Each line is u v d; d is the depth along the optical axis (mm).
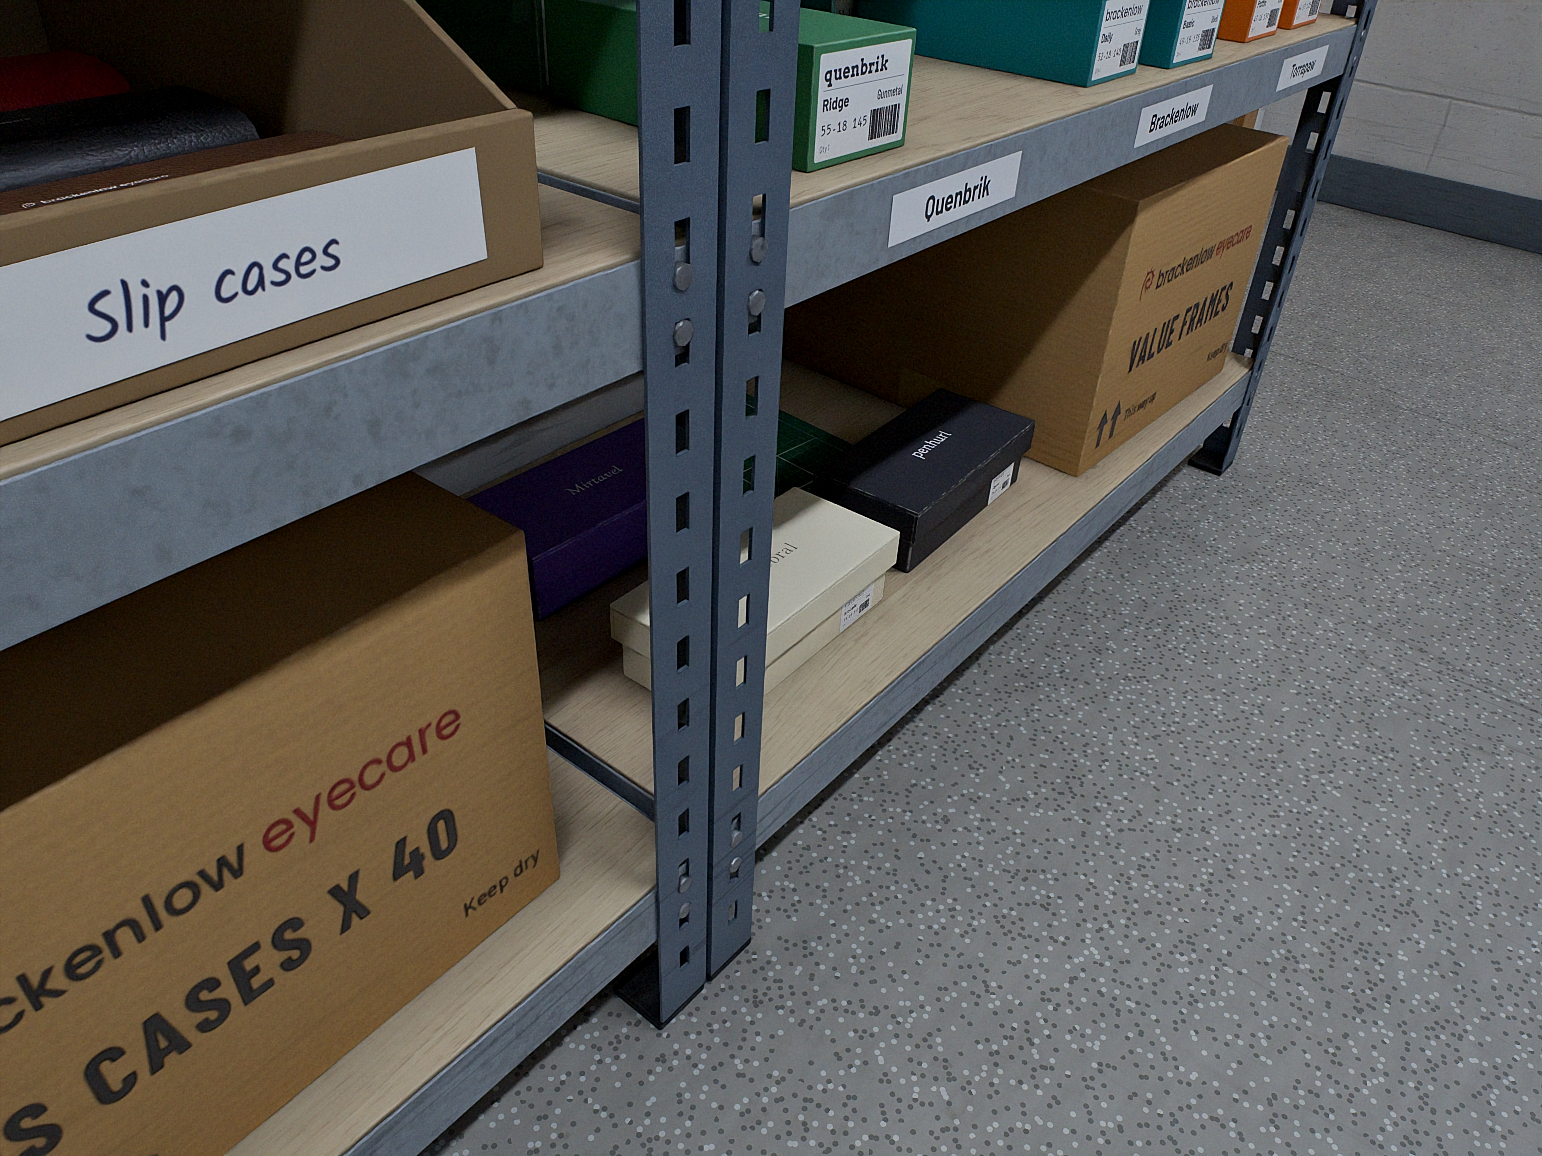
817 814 805
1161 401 1049
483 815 511
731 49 377
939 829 798
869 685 725
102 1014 379
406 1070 494
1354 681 956
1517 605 1063
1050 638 987
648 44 347
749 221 421
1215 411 1116
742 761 598
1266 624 1019
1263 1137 619
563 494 791
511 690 492
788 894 745
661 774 536
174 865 380
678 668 558
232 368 299
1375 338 1607
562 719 686
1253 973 708
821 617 723
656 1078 634
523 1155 593
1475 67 1937
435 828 486
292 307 305
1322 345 1574
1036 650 972
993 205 574
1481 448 1334
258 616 404
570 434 1005
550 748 668
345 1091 484
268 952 433
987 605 811
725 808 605
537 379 372
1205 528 1151
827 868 765
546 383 376
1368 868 784
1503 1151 615
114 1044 388
